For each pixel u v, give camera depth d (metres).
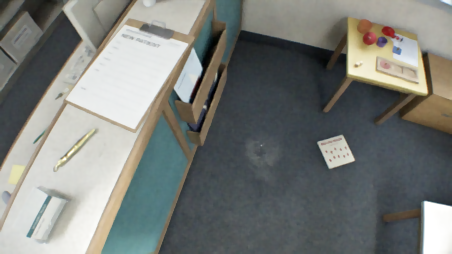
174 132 1.052
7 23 1.663
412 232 1.398
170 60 0.625
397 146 1.652
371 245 1.377
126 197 0.747
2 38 1.682
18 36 1.814
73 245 0.438
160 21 0.694
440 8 1.267
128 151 0.523
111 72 0.610
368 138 1.681
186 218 1.460
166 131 0.944
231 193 1.525
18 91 1.873
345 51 1.862
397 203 1.481
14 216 0.457
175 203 1.370
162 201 1.132
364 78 1.309
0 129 1.720
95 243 0.441
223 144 1.667
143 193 0.877
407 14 1.409
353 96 1.832
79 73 1.002
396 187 1.527
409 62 1.356
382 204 1.482
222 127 1.722
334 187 1.536
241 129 1.715
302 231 1.424
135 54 0.635
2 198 0.735
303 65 1.960
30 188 0.484
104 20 0.748
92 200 0.477
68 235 0.446
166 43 0.651
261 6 1.732
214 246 1.392
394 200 1.490
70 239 0.442
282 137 1.688
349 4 1.500
